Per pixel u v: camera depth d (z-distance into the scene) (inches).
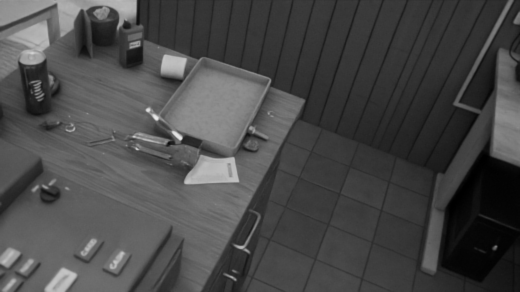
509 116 72.21
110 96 51.39
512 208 80.79
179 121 50.11
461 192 93.84
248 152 48.76
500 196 82.32
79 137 46.75
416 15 88.33
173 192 43.88
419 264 88.00
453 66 91.28
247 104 53.59
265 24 100.07
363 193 97.90
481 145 84.55
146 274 33.00
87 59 55.06
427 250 88.41
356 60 97.46
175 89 53.76
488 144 90.28
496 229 79.03
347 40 95.74
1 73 105.94
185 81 52.99
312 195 95.51
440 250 90.90
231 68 56.05
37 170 35.59
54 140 46.01
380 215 94.59
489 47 87.04
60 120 47.91
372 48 94.83
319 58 100.20
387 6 89.25
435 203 96.75
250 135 49.98
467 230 81.29
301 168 100.11
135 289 32.14
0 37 56.51
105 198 35.32
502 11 82.53
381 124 103.72
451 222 92.57
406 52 92.89
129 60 54.43
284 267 83.35
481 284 87.02
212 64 56.48
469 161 87.14
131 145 45.79
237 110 52.65
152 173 45.03
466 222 83.10
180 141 43.93
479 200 81.00
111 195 42.63
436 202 96.20
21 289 29.75
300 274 82.88
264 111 53.45
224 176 46.01
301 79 104.44
